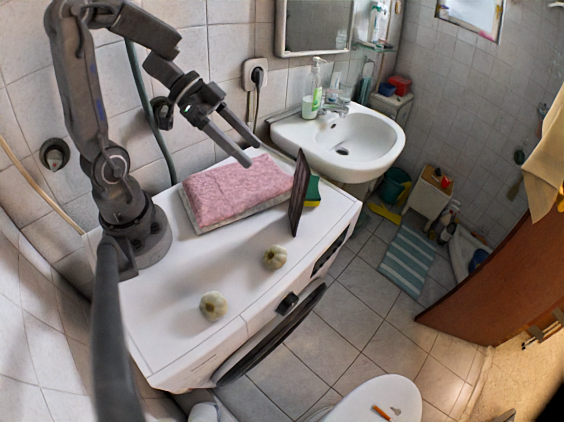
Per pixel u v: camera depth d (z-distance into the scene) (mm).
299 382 799
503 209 983
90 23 210
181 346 298
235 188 540
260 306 360
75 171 430
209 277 402
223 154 724
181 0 395
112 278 179
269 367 871
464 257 1161
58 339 292
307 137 705
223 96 371
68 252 495
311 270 460
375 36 856
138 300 354
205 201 507
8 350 137
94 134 265
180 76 362
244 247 454
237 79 610
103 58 362
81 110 236
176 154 606
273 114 785
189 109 357
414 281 1143
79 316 464
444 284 1083
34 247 413
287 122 780
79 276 551
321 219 508
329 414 427
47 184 391
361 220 1582
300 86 803
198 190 534
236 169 594
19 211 355
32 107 303
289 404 712
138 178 560
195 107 354
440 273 1154
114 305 140
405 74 1365
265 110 748
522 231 392
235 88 623
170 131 558
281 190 520
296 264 425
